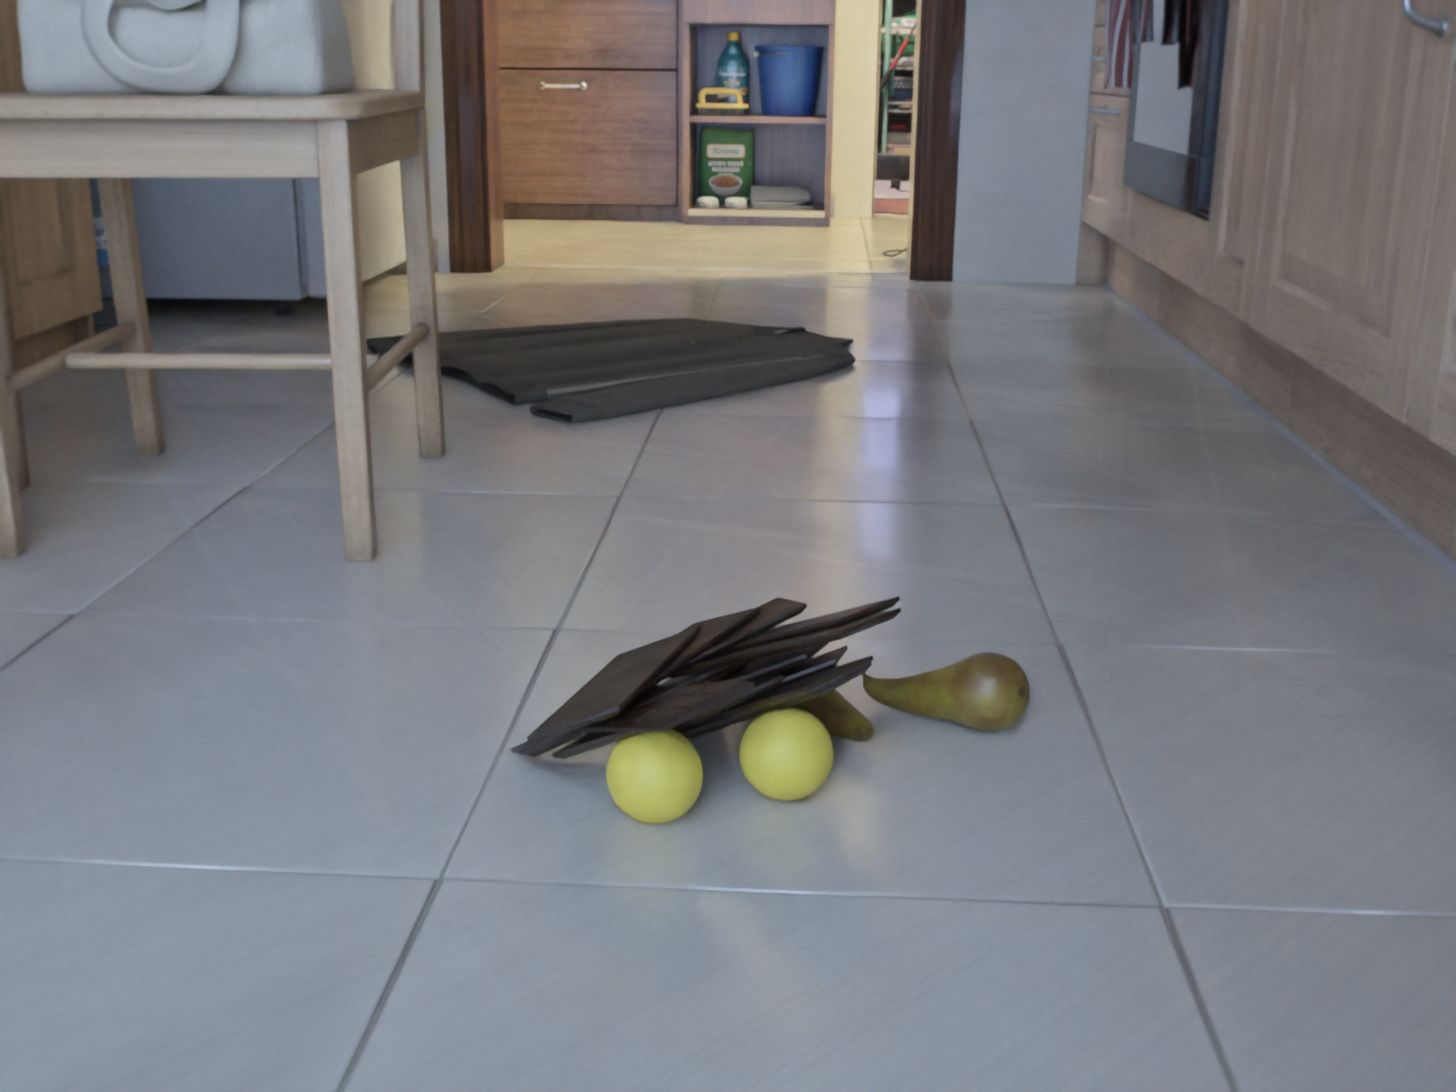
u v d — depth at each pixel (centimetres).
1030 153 357.3
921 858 101.2
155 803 107.3
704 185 499.7
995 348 281.7
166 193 300.8
